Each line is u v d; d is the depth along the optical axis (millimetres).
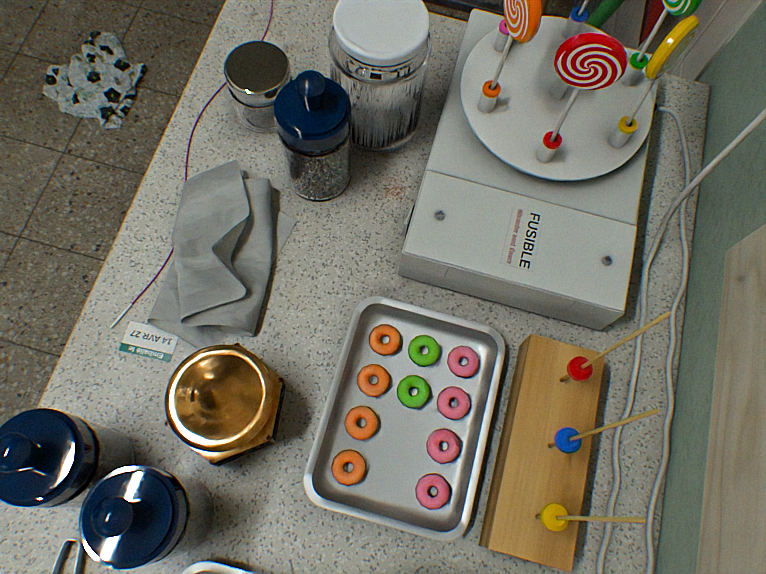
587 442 555
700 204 691
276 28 739
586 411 564
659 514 581
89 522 436
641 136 615
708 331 593
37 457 437
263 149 684
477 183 613
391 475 578
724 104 701
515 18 502
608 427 423
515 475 542
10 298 1529
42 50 1770
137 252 637
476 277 589
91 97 1681
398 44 547
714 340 577
